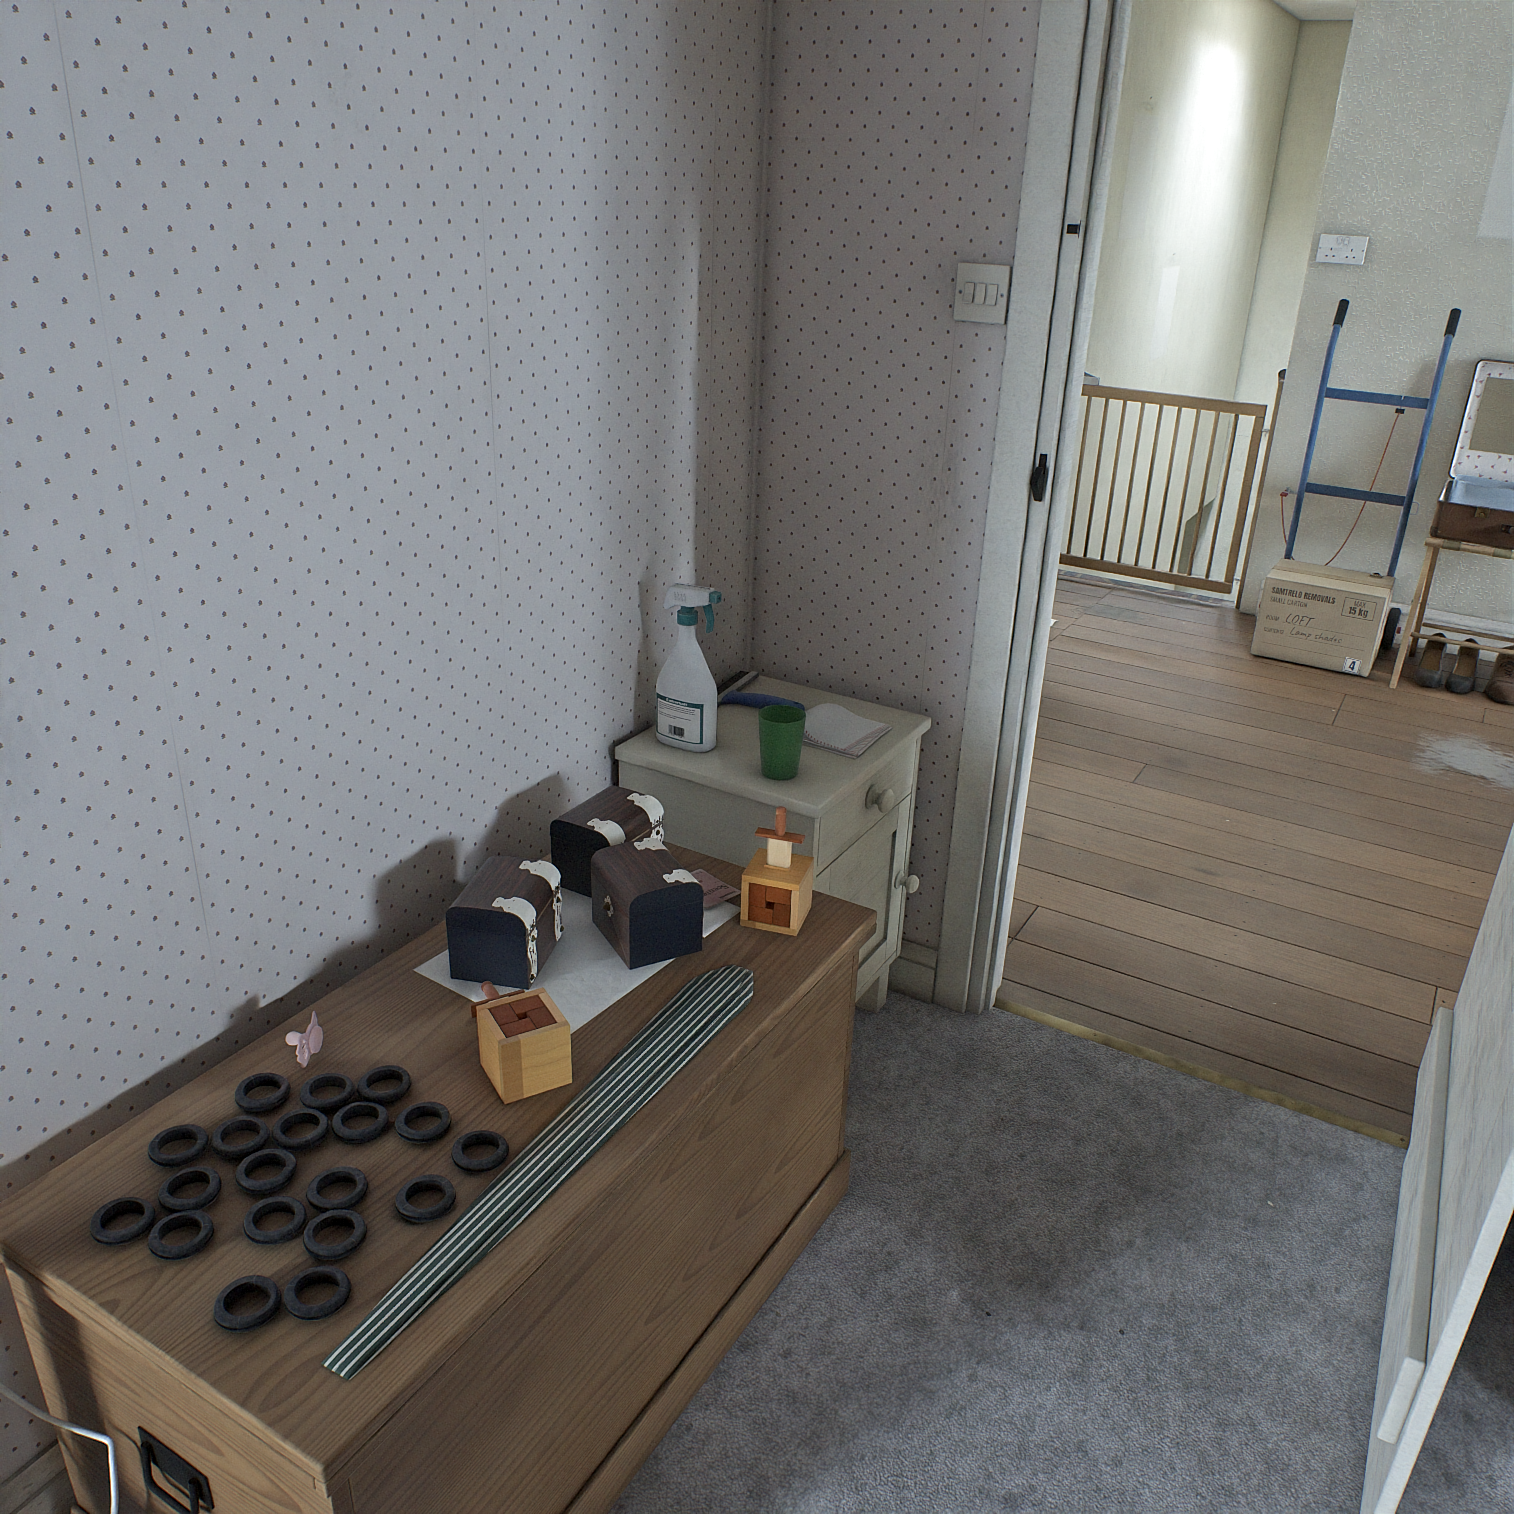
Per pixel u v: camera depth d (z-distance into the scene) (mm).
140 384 1225
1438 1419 1654
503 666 1805
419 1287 1155
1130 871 2968
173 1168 1284
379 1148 1322
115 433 1215
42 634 1200
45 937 1280
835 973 1702
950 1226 1943
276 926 1550
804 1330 1759
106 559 1239
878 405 2110
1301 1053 2361
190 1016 1467
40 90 1077
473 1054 1468
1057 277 1891
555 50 1596
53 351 1143
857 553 2226
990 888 2325
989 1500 1537
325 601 1493
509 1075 1379
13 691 1189
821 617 2310
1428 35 3897
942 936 2400
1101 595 4946
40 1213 1222
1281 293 7869
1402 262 4147
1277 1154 2110
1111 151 1892
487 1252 1199
